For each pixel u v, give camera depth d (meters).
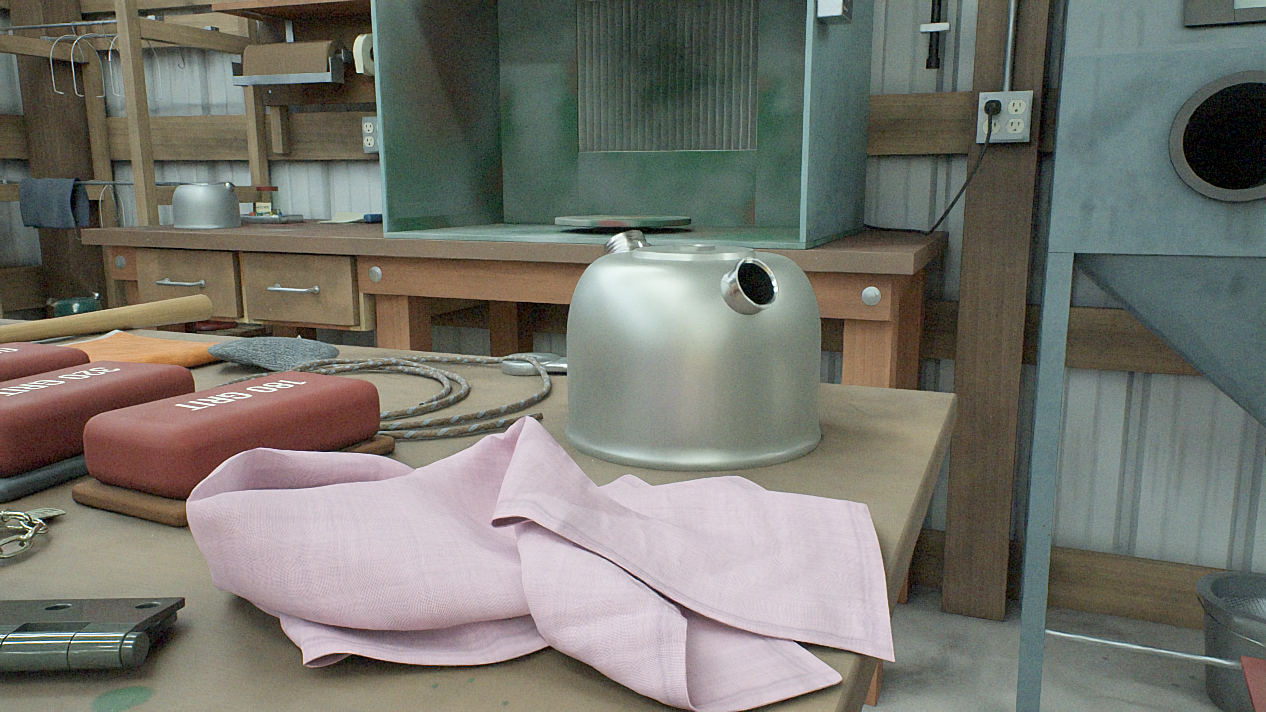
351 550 0.266
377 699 0.246
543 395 0.573
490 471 0.353
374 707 0.242
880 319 1.735
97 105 3.216
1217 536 2.224
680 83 2.295
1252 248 1.548
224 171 3.149
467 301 2.567
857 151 2.157
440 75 2.211
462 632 0.272
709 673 0.253
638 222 1.972
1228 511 2.207
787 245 1.743
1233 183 1.577
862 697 0.271
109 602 0.285
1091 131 1.604
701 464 0.433
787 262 0.461
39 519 0.361
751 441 0.436
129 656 0.254
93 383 0.446
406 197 2.121
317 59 2.678
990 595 2.263
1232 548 2.232
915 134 2.286
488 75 2.402
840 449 0.468
